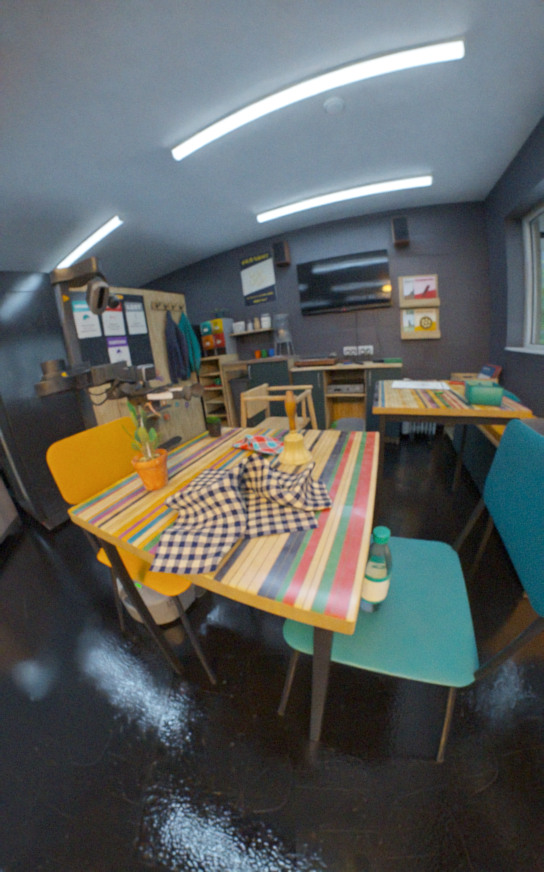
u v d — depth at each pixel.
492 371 1.797
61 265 2.074
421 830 0.241
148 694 0.649
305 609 0.242
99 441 0.829
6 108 0.490
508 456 0.421
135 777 0.409
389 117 0.870
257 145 1.132
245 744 0.506
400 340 2.365
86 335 1.791
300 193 1.709
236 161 1.264
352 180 1.515
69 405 1.704
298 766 0.438
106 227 1.670
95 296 0.720
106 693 0.638
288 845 0.268
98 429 0.831
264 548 0.338
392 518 1.387
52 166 0.915
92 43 0.386
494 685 0.491
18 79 0.403
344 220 2.156
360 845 0.245
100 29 0.347
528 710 0.386
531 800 0.202
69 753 0.437
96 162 1.007
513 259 1.382
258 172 1.404
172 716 0.584
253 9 0.371
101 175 1.127
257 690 0.660
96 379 0.666
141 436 0.492
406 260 2.060
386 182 1.478
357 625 0.455
